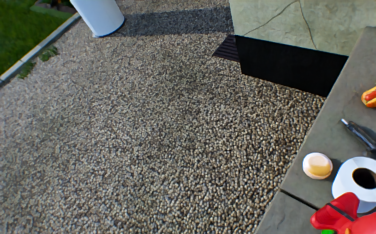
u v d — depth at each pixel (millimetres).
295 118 1263
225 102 1455
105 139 1569
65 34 2598
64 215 1338
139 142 1474
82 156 1544
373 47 812
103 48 2211
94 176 1428
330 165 618
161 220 1165
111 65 2021
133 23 2309
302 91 1343
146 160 1385
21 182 1570
